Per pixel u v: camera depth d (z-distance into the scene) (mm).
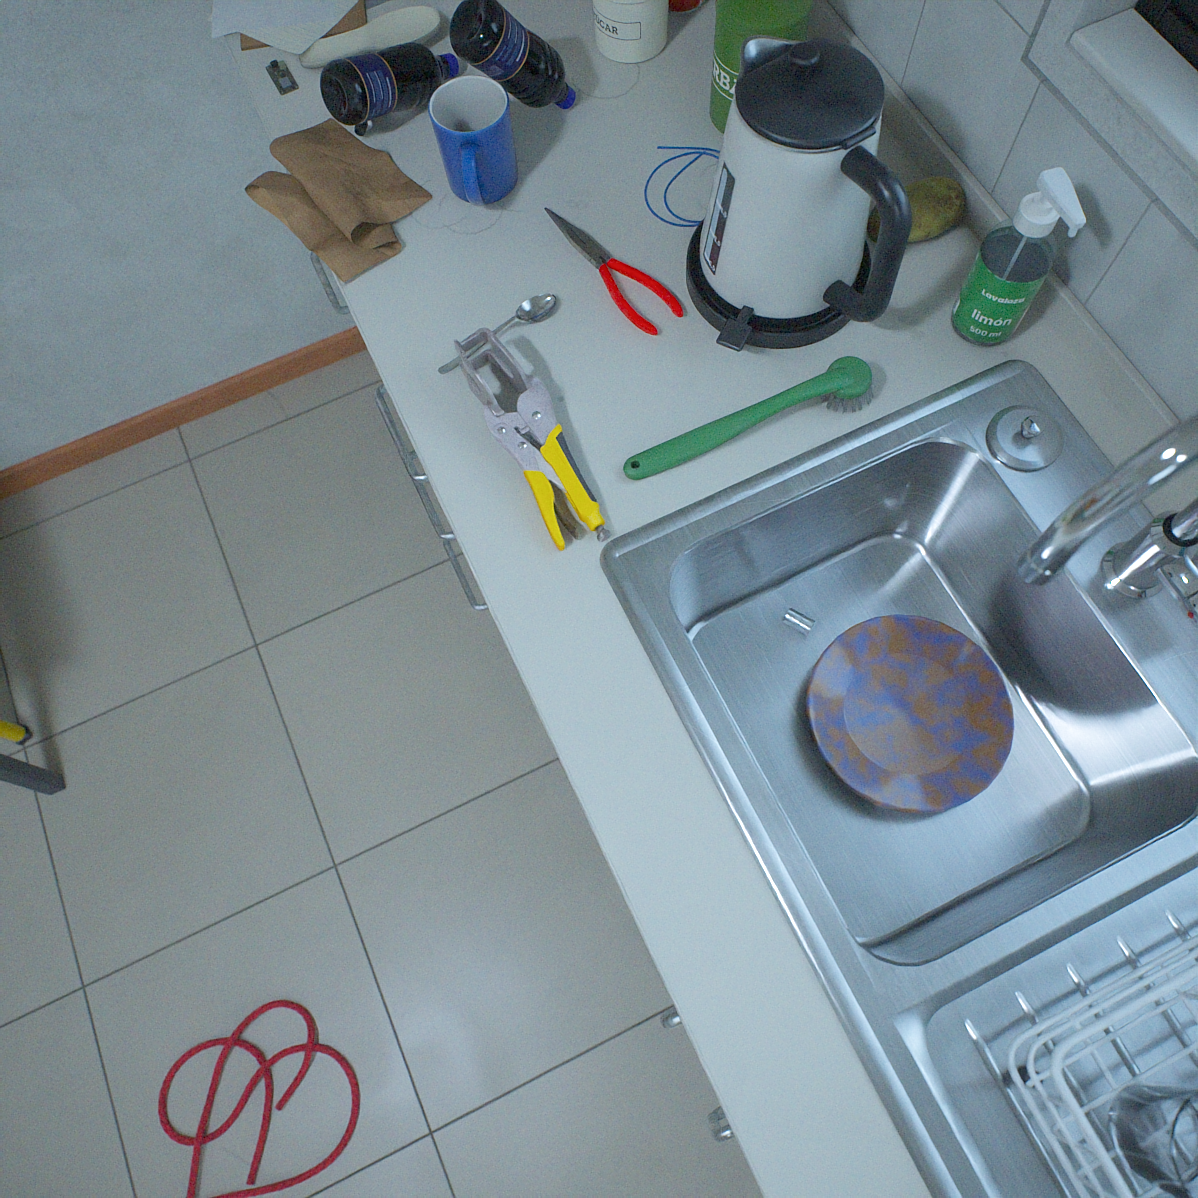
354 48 1089
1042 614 882
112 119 1403
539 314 950
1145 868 733
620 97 1057
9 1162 1498
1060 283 892
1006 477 862
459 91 958
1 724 1686
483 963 1577
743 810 761
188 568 1868
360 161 1013
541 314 950
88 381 1798
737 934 731
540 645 824
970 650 953
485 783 1687
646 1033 1527
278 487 1926
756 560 941
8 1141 1509
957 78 906
